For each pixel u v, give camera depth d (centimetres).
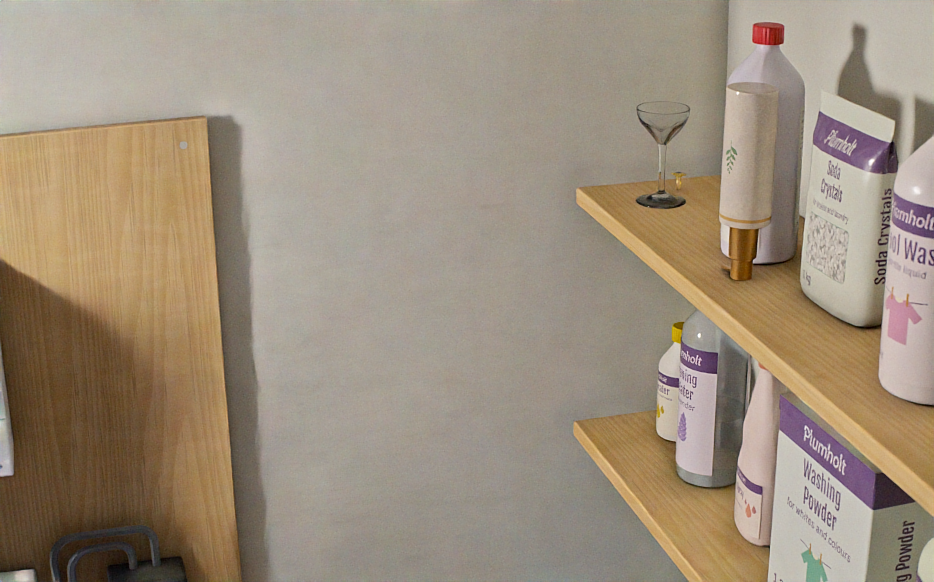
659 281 213.5
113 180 186.0
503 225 204.2
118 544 199.8
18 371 190.7
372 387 206.9
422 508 215.3
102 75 183.1
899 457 128.2
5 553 198.4
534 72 198.2
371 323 203.8
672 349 203.4
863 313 153.5
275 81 189.3
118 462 198.5
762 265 172.5
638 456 201.9
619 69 201.2
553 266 208.2
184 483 202.1
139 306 192.3
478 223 203.1
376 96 193.5
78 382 193.4
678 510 188.2
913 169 132.8
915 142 161.6
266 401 203.4
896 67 163.5
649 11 199.6
